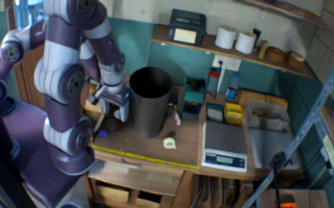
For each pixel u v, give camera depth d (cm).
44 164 57.0
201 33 117.0
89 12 41.3
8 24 143.5
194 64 154.1
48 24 39.0
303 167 117.3
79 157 54.6
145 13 137.5
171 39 120.6
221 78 156.6
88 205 158.6
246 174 108.2
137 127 113.7
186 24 115.8
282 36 133.4
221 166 108.5
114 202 152.9
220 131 123.7
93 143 110.7
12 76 179.8
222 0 126.8
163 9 134.8
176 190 132.8
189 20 117.5
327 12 111.0
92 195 146.7
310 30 126.9
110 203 151.6
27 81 182.3
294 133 139.0
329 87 54.7
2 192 45.4
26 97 192.6
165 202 159.8
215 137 119.5
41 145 62.0
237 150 113.9
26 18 181.4
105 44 54.7
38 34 59.4
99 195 154.1
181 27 117.9
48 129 51.0
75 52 42.8
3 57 57.0
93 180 178.2
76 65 44.1
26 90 189.1
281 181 114.8
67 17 37.5
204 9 131.7
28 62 170.6
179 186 123.3
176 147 117.4
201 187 145.5
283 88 155.2
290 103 152.9
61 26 38.5
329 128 52.0
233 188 156.5
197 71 156.9
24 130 64.8
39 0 216.4
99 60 61.2
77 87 45.9
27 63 171.3
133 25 143.0
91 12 42.3
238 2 125.9
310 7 118.1
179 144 119.3
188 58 152.1
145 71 118.2
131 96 103.5
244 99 147.0
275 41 136.2
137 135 118.5
